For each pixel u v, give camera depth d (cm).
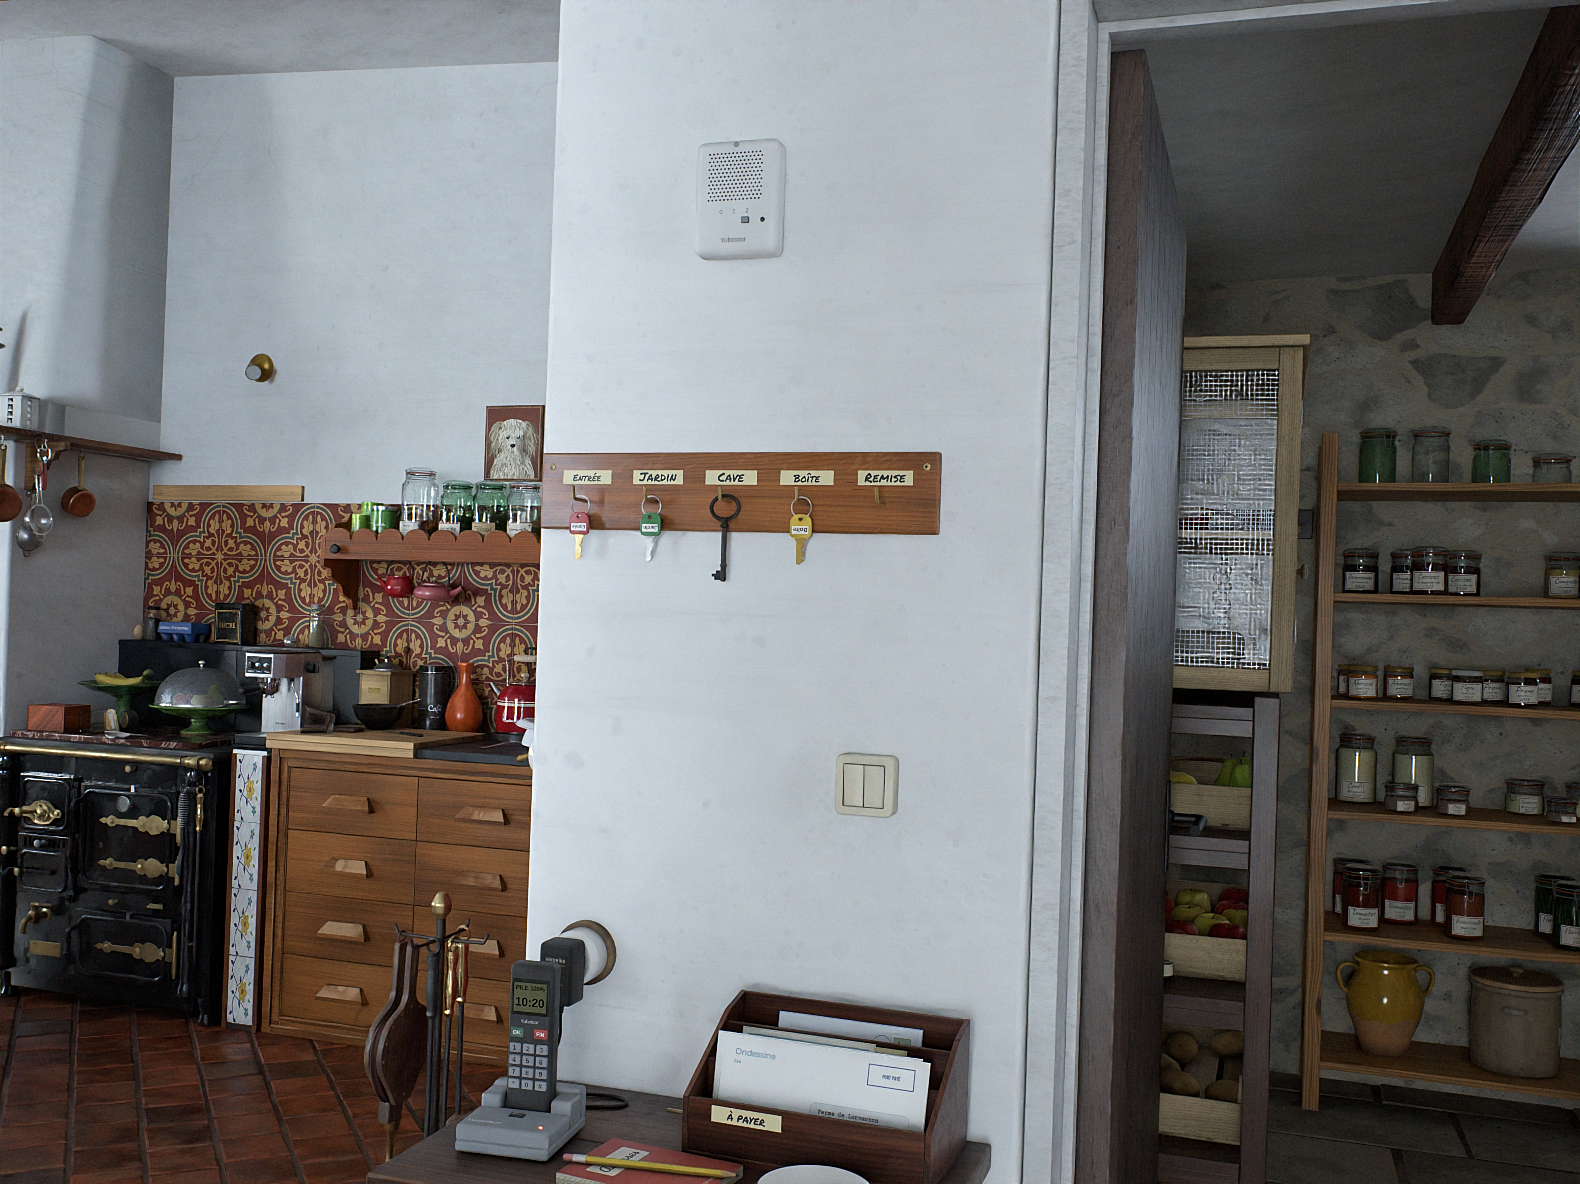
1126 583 167.1
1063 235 154.7
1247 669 261.5
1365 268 431.0
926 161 159.6
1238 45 270.3
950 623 157.7
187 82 534.0
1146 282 178.0
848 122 162.6
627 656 169.7
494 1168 142.7
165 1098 385.2
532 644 483.3
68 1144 352.0
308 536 511.9
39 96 500.9
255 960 446.4
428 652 495.7
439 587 478.5
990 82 157.6
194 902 448.2
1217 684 263.0
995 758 155.9
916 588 159.0
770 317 165.0
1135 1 156.0
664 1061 167.2
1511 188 299.8
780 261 164.8
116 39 500.5
